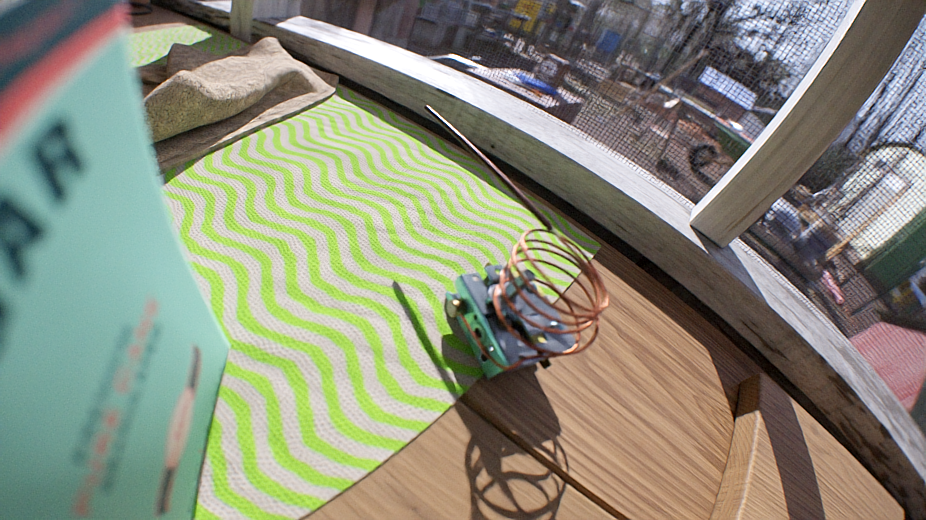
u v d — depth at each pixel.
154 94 0.181
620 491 0.109
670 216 0.226
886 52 0.069
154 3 0.913
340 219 0.200
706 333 0.193
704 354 0.178
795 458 0.102
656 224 0.222
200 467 0.093
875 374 0.138
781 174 0.157
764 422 0.121
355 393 0.129
